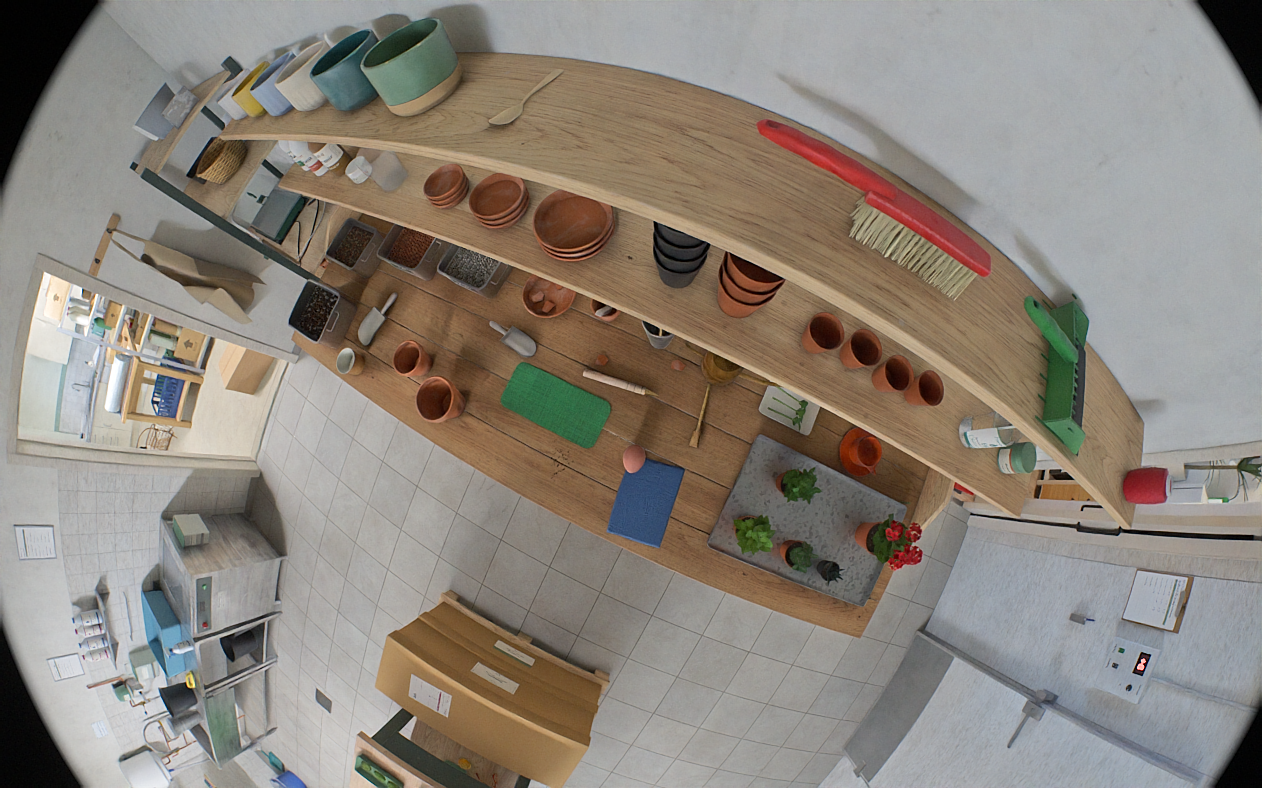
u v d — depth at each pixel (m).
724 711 1.729
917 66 0.208
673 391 1.065
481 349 1.086
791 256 0.332
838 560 0.993
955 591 1.692
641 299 0.662
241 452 1.932
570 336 1.088
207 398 1.997
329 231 1.058
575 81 0.370
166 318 0.881
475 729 1.161
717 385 1.060
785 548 0.951
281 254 0.976
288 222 1.165
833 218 0.339
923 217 0.275
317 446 1.943
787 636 1.793
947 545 1.840
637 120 0.357
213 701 0.898
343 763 1.569
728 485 1.030
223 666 1.433
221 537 1.383
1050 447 0.308
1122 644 0.464
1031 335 0.324
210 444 1.939
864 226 0.318
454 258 1.057
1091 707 0.452
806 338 0.618
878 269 0.331
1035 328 0.325
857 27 0.205
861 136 0.331
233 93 0.313
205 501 1.397
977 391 0.326
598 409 1.057
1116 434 0.304
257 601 1.504
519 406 1.060
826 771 1.626
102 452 0.558
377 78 0.283
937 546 1.842
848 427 1.049
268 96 0.331
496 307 1.103
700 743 1.695
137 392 1.258
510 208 0.631
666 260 0.555
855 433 1.035
